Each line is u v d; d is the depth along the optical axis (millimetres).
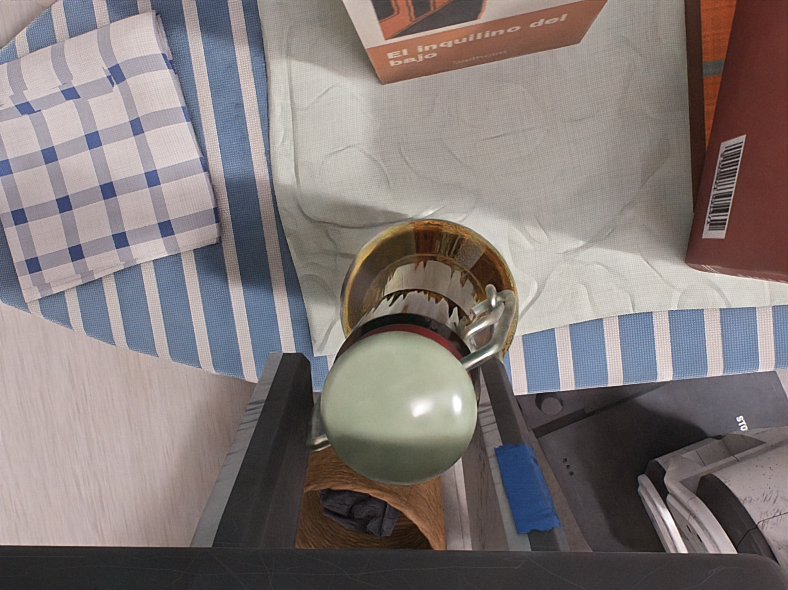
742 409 1025
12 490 524
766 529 550
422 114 337
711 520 595
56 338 604
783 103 247
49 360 590
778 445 685
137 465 720
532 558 60
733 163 285
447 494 1287
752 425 1026
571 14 273
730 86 300
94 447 643
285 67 343
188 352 375
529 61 327
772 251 240
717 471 639
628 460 1060
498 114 332
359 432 84
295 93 344
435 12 242
